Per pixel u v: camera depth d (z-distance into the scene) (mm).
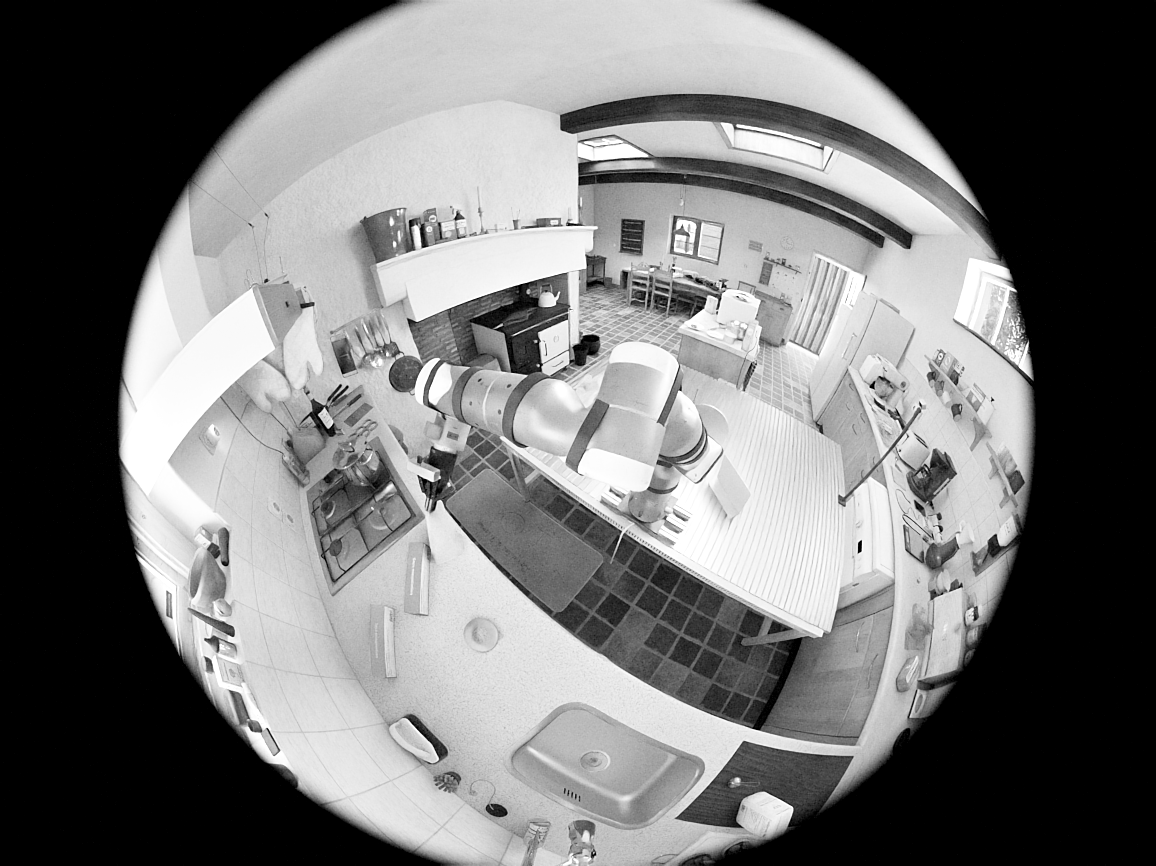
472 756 221
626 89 724
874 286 1746
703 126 1064
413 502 763
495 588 590
